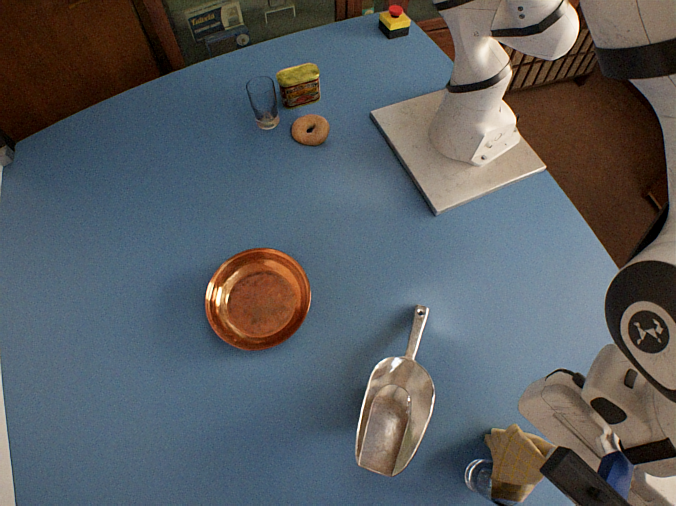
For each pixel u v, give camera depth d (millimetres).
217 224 768
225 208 785
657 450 233
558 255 738
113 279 714
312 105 913
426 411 542
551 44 503
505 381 632
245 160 840
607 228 1693
